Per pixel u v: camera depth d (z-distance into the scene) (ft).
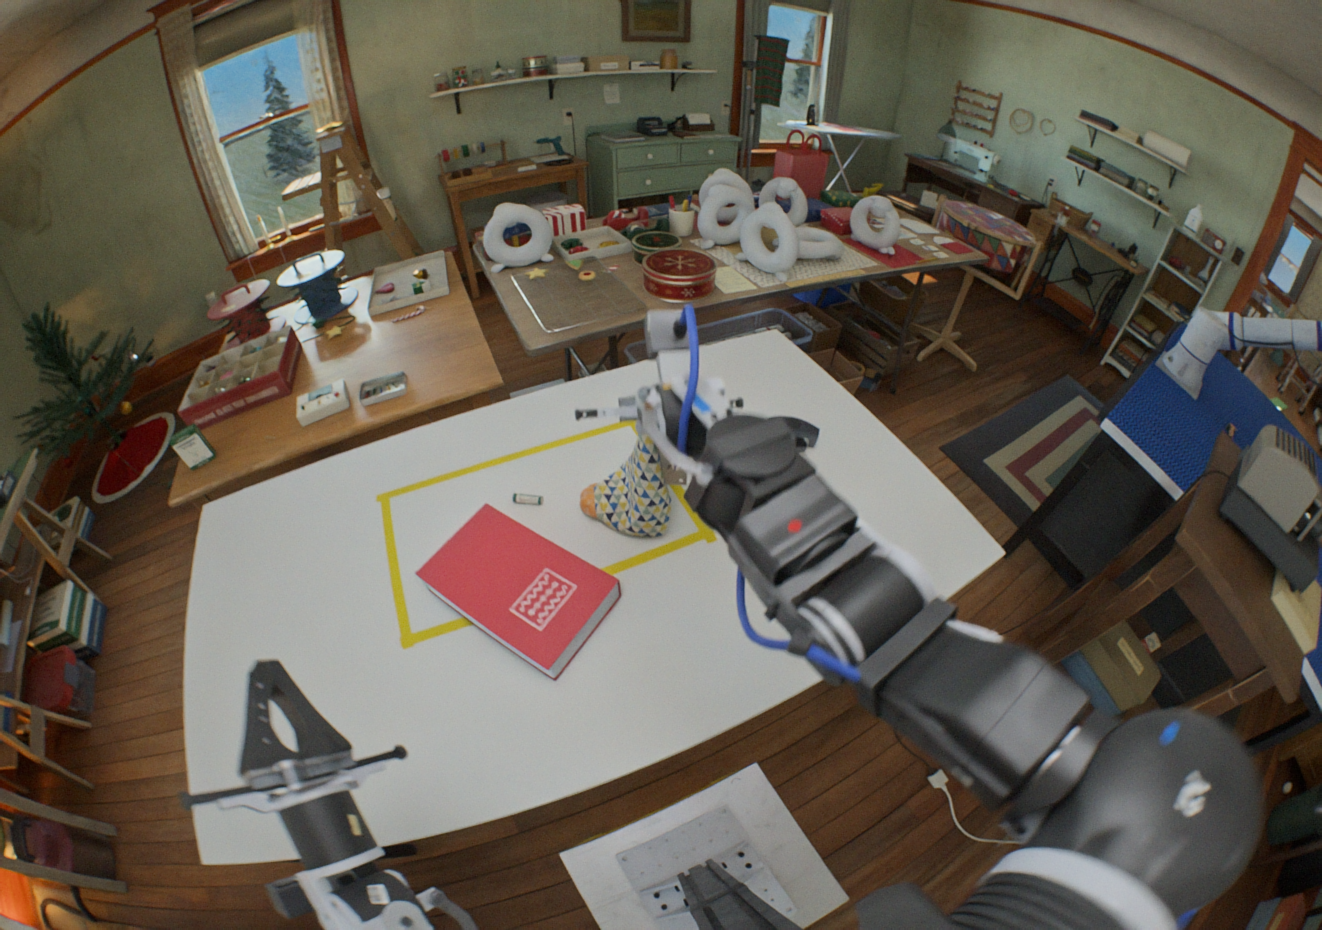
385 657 1.913
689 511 2.495
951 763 0.595
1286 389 8.652
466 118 7.389
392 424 3.278
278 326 4.045
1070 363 7.786
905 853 2.846
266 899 2.220
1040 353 7.942
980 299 9.345
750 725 3.804
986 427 6.359
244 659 1.808
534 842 3.076
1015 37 6.386
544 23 6.516
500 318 8.280
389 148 7.130
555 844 3.075
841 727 3.733
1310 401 8.106
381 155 7.152
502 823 3.171
